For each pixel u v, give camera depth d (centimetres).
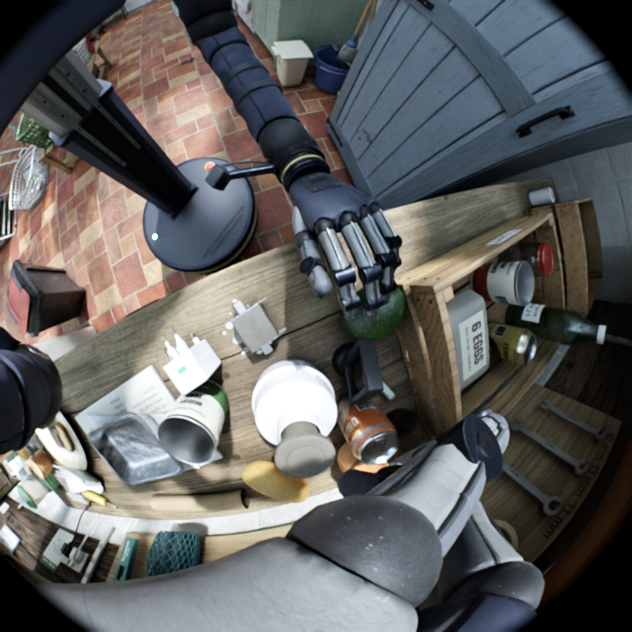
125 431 28.7
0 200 56.2
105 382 29.0
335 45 79.9
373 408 28.9
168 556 19.6
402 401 36.5
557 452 15.4
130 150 38.4
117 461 26.7
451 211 34.3
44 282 70.7
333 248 18.1
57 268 90.2
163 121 97.5
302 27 65.5
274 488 28.0
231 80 20.8
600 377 18.6
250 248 115.0
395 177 79.0
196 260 87.2
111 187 97.8
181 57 88.9
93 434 24.7
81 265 99.7
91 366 28.3
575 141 14.2
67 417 27.8
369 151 85.7
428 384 29.2
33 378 8.9
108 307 105.9
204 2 9.6
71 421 28.0
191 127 101.5
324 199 19.1
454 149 46.1
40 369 11.2
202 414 23.1
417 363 30.6
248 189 87.0
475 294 29.4
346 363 32.5
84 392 28.3
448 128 43.3
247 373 32.2
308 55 77.7
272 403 25.4
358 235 17.9
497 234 28.7
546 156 28.7
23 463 26.1
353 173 107.4
